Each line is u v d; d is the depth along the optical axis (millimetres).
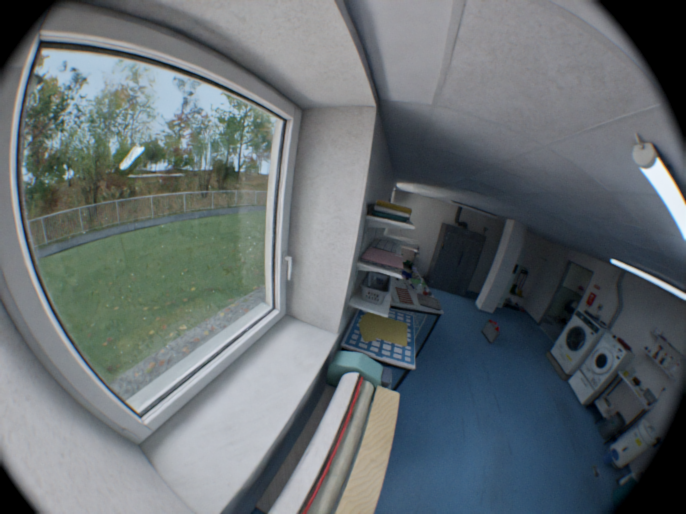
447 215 4133
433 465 815
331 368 947
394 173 2300
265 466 484
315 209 846
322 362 833
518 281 3601
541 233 2347
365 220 999
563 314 2810
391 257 1110
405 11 120
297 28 192
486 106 346
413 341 1334
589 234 657
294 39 231
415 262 4477
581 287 2119
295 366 786
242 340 762
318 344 948
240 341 754
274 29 188
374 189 1051
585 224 582
